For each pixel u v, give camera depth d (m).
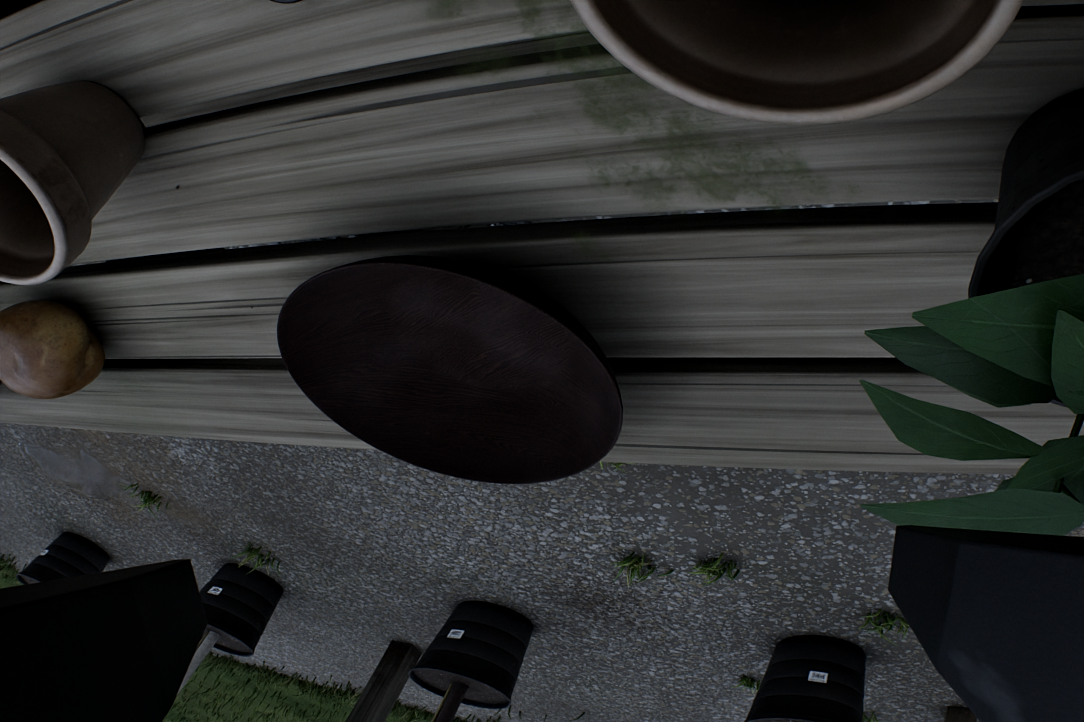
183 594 0.089
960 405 0.409
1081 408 0.183
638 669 2.639
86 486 2.859
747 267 0.385
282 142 0.406
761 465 0.489
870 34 0.227
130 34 0.376
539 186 0.384
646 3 0.229
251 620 2.810
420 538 2.337
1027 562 0.068
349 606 2.924
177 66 0.385
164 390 0.625
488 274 0.380
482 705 2.509
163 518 2.839
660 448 0.504
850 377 0.418
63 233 0.359
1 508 3.452
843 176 0.335
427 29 0.336
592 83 0.336
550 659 2.772
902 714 2.419
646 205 0.376
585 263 0.412
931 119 0.303
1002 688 0.071
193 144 0.423
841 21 0.240
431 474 2.056
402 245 0.445
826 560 1.870
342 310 0.460
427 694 3.508
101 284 0.544
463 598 2.572
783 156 0.336
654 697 2.802
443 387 0.507
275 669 3.965
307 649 3.509
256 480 2.370
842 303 0.384
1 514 3.525
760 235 0.370
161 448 2.411
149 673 0.078
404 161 0.395
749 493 1.758
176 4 0.356
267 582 2.925
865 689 2.340
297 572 2.821
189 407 0.633
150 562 3.274
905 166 0.322
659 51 0.228
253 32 0.359
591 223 0.411
